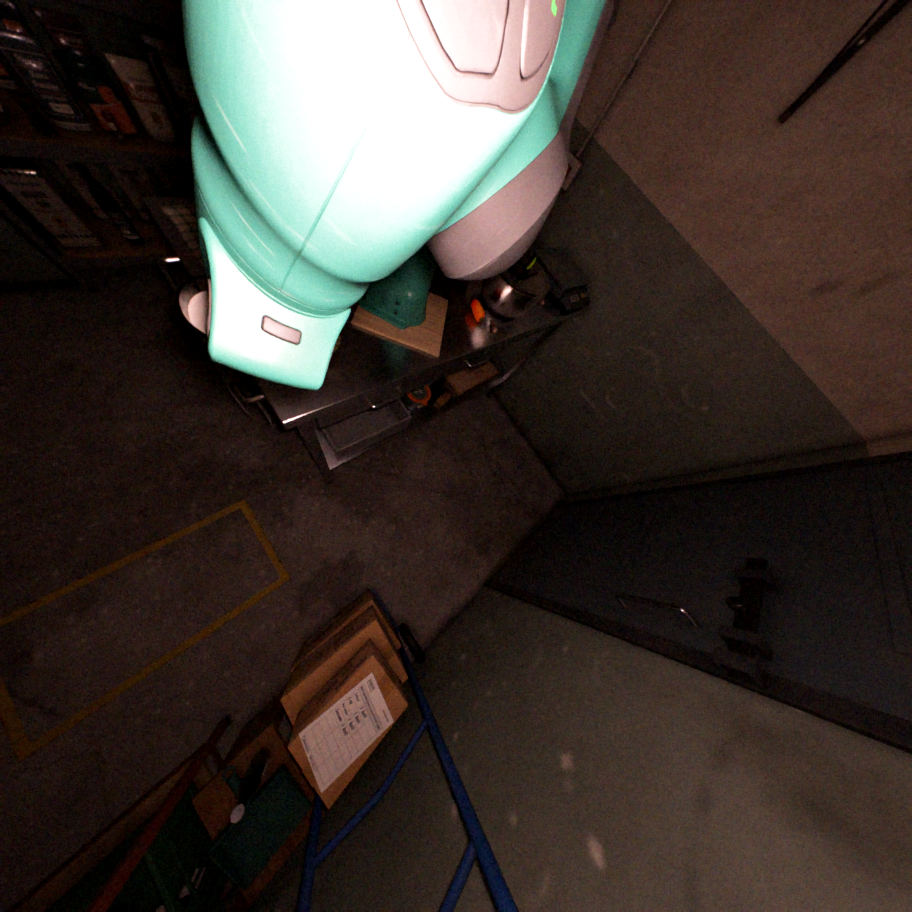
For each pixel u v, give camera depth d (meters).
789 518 0.715
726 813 0.379
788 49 0.620
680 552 0.834
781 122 0.661
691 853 0.368
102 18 0.940
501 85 0.057
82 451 1.042
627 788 0.458
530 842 0.470
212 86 0.064
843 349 0.755
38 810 0.739
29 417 1.021
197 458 1.173
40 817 0.736
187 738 0.881
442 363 0.737
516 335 0.916
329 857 0.655
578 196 1.050
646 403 1.221
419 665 1.147
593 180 0.993
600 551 1.084
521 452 1.909
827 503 0.689
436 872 0.510
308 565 1.182
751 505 0.831
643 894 0.362
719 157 0.761
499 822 0.520
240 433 1.274
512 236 0.146
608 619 0.775
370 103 0.054
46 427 1.028
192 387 1.269
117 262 1.224
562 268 1.090
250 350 0.135
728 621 0.585
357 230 0.083
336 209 0.076
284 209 0.081
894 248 0.635
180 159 1.073
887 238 0.636
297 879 0.654
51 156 0.908
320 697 0.674
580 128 0.953
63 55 0.844
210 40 0.057
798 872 0.315
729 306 0.882
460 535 1.503
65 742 0.793
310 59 0.051
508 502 1.708
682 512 0.996
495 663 0.895
